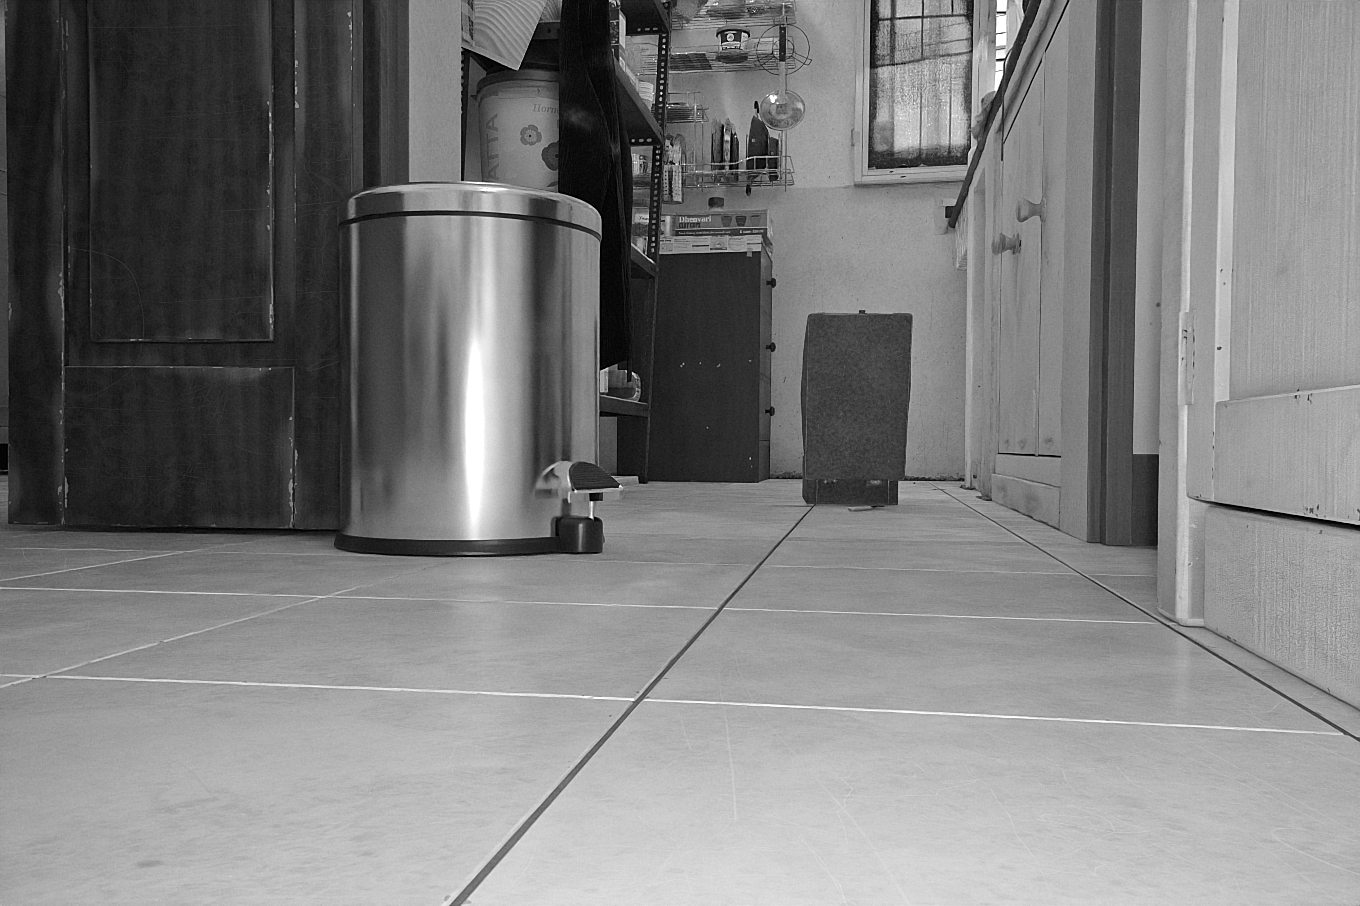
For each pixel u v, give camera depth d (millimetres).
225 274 1436
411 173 1571
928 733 471
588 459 1272
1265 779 413
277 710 503
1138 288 1398
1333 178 545
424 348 1176
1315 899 305
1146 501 1398
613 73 2578
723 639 693
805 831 350
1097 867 324
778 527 1639
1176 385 767
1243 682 585
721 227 3602
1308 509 546
